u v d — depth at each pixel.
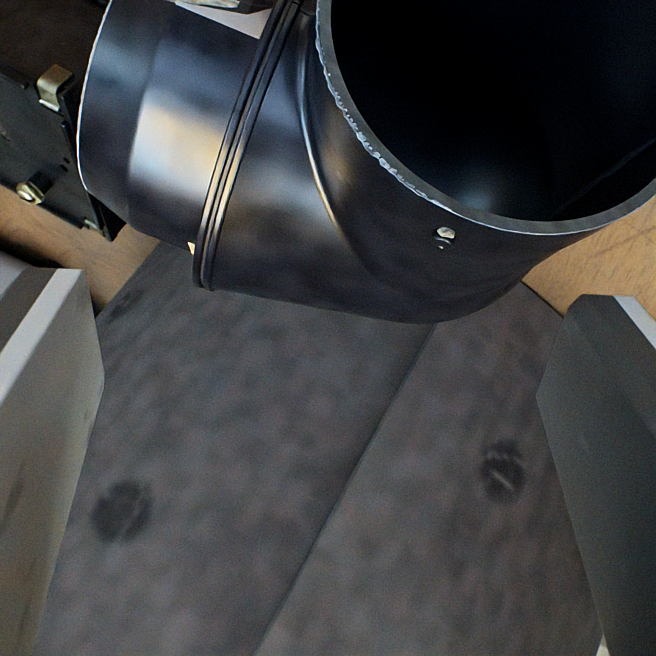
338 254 0.164
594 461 0.081
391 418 0.237
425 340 0.253
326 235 0.160
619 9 0.153
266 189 0.152
